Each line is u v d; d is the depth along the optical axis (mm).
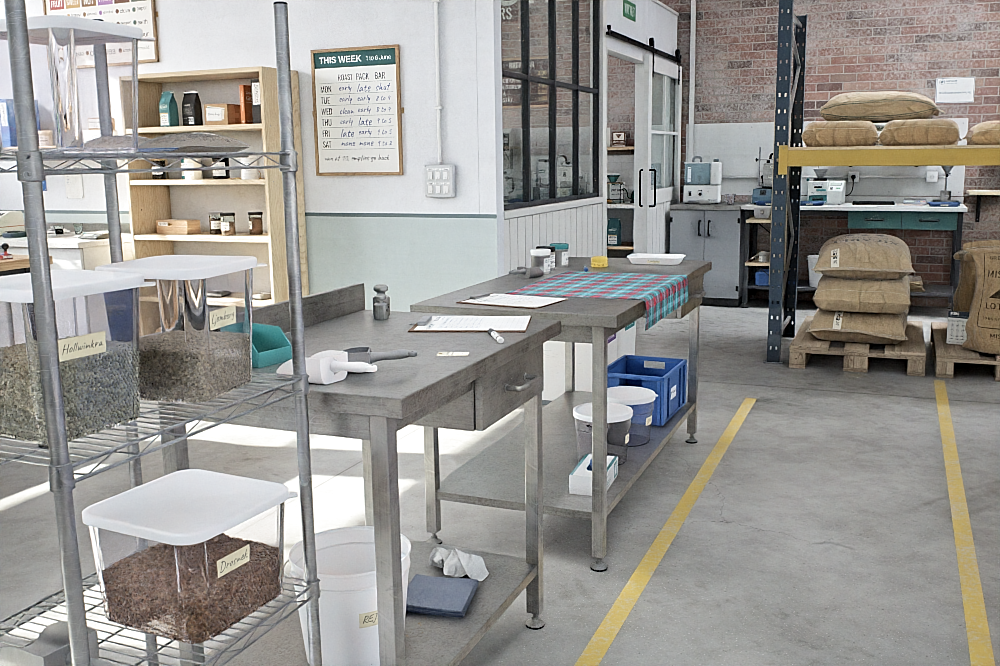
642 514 3621
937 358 5715
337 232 5472
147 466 4266
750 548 3293
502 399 2336
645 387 4066
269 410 1954
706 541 3359
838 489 3855
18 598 2980
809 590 2968
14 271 4348
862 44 8202
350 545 2332
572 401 4513
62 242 5465
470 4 4932
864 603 2876
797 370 5974
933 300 8338
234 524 1670
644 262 4267
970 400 5195
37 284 1242
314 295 2608
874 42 8163
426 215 5237
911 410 5013
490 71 4953
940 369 5717
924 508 3634
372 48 5166
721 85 8710
